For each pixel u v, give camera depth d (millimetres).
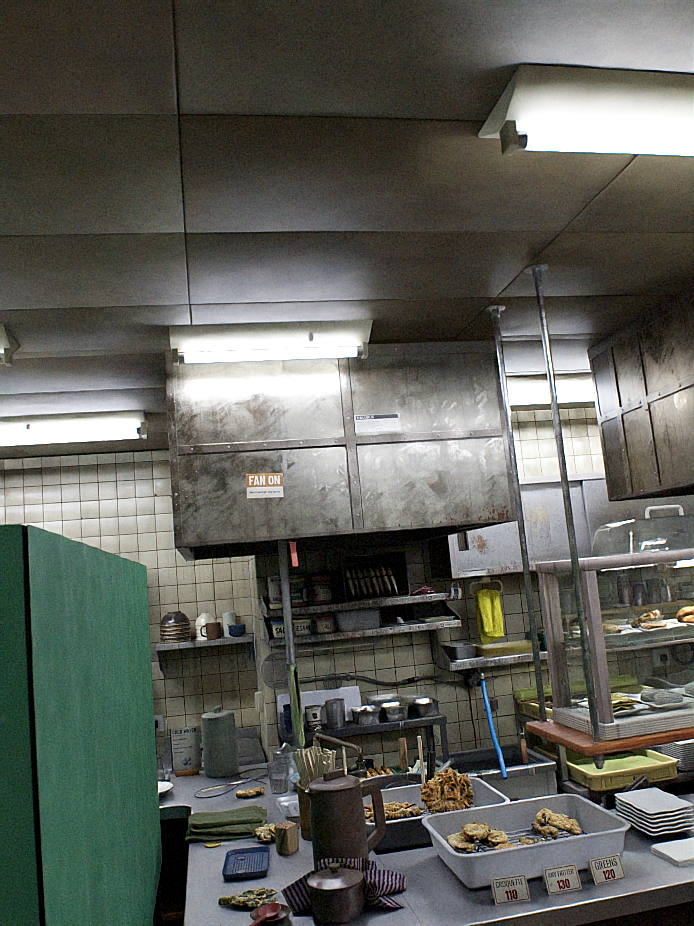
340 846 1624
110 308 2152
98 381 2874
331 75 1227
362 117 1356
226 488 2547
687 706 2092
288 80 1230
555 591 2279
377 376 2700
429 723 3562
